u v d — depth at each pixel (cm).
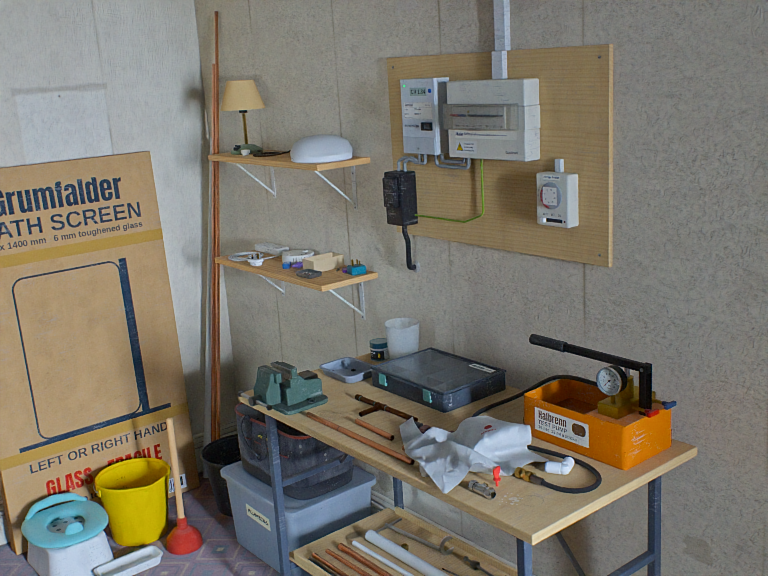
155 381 386.5
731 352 218.5
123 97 370.8
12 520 354.7
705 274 219.7
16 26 341.0
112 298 371.1
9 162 346.8
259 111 361.2
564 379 248.6
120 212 369.7
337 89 318.5
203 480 411.4
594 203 239.1
